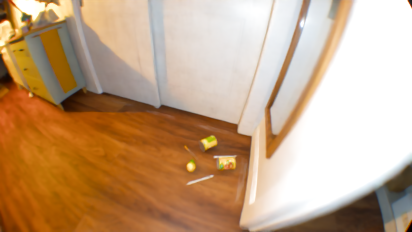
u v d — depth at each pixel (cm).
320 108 31.7
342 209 60.2
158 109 129.0
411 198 31.7
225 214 66.2
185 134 108.1
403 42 7.3
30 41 70.4
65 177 71.5
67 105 127.3
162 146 98.4
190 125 115.6
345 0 18.6
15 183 57.0
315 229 54.9
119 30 91.5
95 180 74.2
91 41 106.0
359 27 17.6
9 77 199.8
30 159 74.4
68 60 111.7
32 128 97.8
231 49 81.5
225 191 76.2
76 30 97.5
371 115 13.8
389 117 10.4
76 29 96.8
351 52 21.0
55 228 47.4
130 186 74.7
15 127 95.0
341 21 21.7
